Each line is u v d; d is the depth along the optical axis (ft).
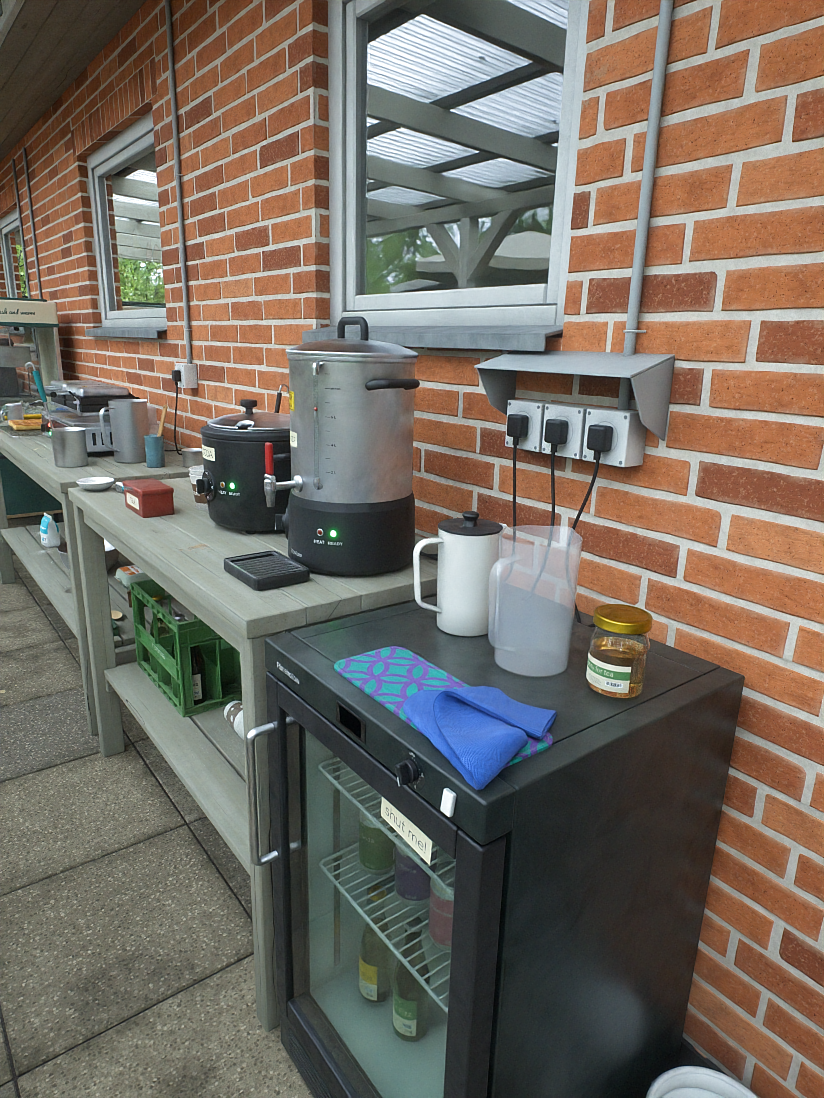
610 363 3.531
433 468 5.082
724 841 3.640
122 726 7.351
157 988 4.741
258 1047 4.365
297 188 5.995
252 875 4.214
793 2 2.816
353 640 3.543
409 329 5.042
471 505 4.821
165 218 8.459
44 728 7.823
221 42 6.665
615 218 3.602
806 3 2.781
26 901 5.436
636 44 3.371
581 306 3.858
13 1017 4.513
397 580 4.305
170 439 9.469
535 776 2.464
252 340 7.084
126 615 8.462
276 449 4.999
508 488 4.503
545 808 2.527
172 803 6.641
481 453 4.660
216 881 5.689
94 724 7.673
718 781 3.375
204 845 6.094
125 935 5.153
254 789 3.631
